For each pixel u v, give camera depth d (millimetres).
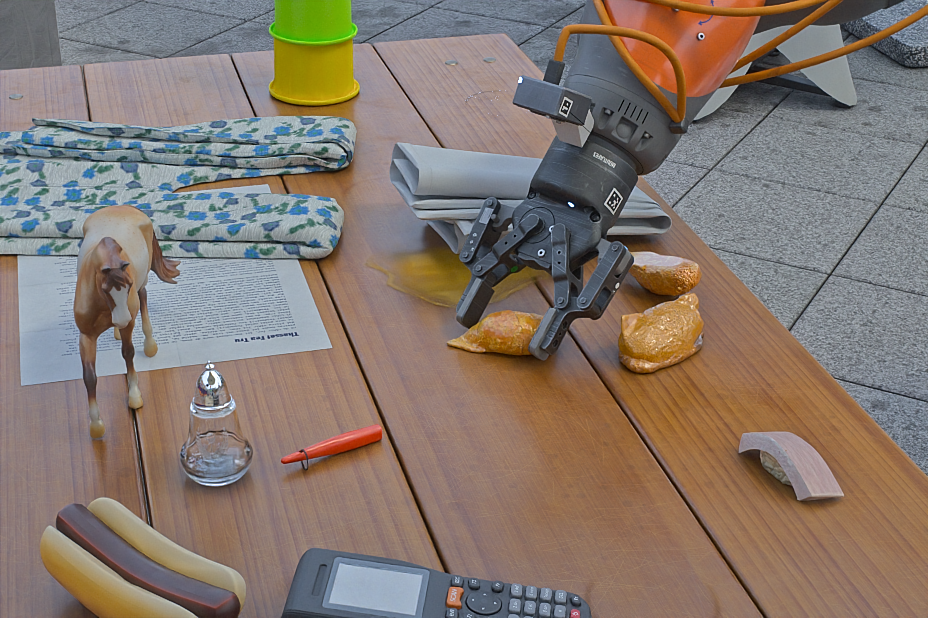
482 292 1209
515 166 1403
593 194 1172
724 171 3526
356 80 1754
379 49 1855
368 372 1164
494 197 1230
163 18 4516
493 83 1750
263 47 4287
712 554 966
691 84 1182
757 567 954
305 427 1094
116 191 1426
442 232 1376
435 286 1292
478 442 1078
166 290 1281
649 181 3463
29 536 975
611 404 1126
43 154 1518
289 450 1067
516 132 1613
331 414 1110
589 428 1096
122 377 1153
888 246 3169
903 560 962
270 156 1509
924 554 968
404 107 1677
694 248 1365
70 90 1714
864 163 3572
